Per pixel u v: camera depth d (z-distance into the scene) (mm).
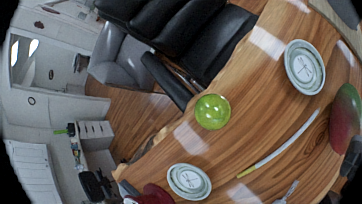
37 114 545
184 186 179
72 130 1028
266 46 152
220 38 453
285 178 99
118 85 602
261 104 150
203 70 493
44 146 454
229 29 435
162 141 227
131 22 312
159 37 412
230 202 136
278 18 137
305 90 99
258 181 125
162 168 219
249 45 168
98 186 593
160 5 318
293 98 122
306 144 94
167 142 221
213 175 166
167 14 358
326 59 80
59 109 945
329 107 74
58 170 553
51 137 786
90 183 542
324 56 83
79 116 1363
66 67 2233
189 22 419
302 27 109
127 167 282
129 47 813
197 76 518
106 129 1587
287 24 128
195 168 162
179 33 430
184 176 183
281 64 137
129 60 799
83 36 781
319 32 83
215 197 153
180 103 305
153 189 220
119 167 307
